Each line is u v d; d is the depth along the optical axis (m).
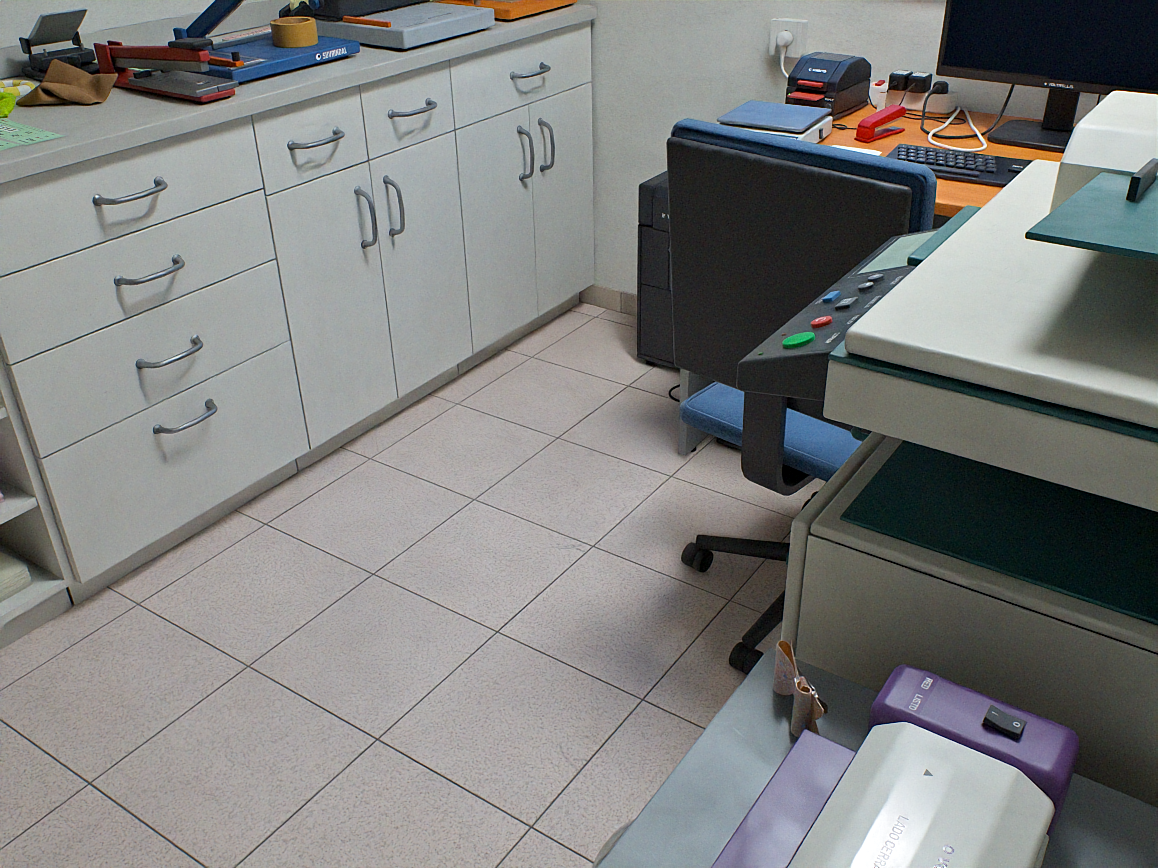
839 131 2.382
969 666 0.967
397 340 2.697
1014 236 1.075
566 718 1.902
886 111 2.320
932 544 0.963
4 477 2.064
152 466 2.189
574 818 1.717
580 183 3.176
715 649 2.048
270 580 2.258
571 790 1.765
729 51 2.819
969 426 0.867
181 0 2.597
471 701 1.943
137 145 1.945
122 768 1.827
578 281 3.314
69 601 2.187
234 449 2.355
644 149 3.095
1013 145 2.249
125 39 2.494
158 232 2.051
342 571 2.279
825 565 1.010
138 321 2.069
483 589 2.217
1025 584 0.920
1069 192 1.090
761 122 2.241
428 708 1.930
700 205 1.628
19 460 1.989
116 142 1.910
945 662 0.980
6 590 2.061
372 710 1.929
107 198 1.922
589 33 3.009
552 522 2.417
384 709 1.930
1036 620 0.907
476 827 1.706
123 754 1.854
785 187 1.507
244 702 1.953
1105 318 0.906
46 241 1.875
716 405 1.927
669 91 2.969
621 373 3.036
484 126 2.747
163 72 2.182
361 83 2.341
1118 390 0.798
